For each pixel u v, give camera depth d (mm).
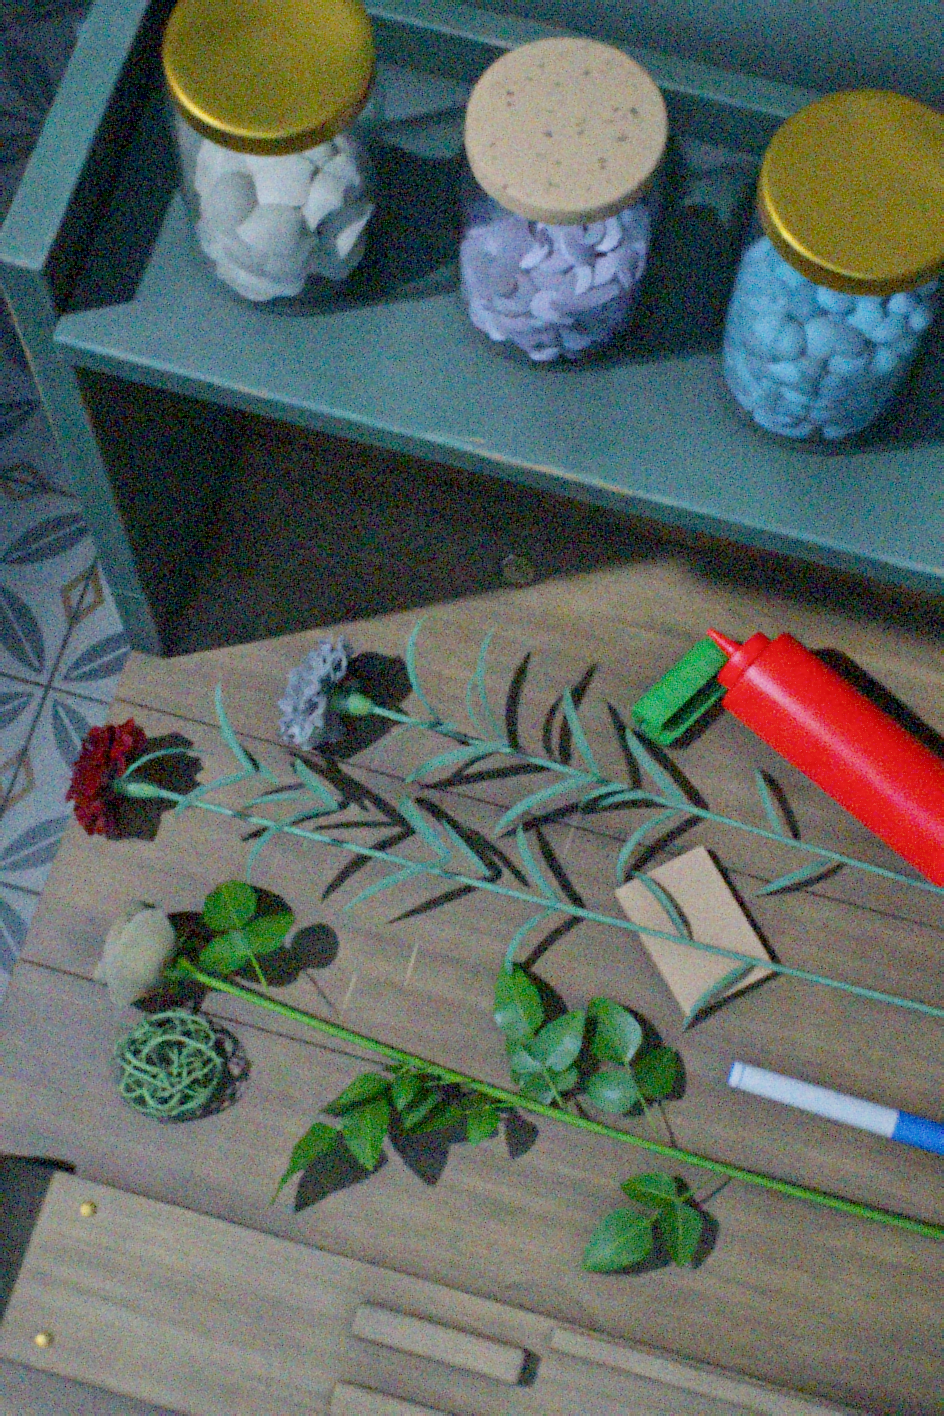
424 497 1402
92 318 970
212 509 1379
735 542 1363
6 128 2514
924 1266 1262
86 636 2331
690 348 967
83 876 1328
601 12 993
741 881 1328
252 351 966
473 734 1355
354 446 1390
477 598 1382
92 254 980
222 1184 1274
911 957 1315
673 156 996
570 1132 1284
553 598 1382
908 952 1316
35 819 2272
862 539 941
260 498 1401
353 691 1328
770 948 1316
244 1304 1240
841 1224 1269
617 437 954
